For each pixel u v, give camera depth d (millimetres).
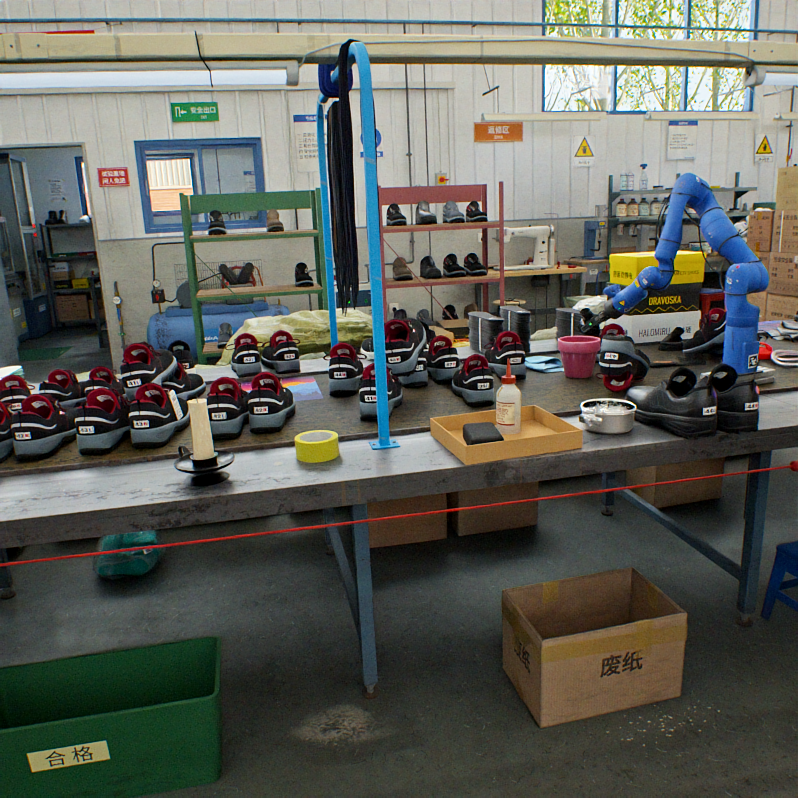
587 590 2051
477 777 1657
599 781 1626
